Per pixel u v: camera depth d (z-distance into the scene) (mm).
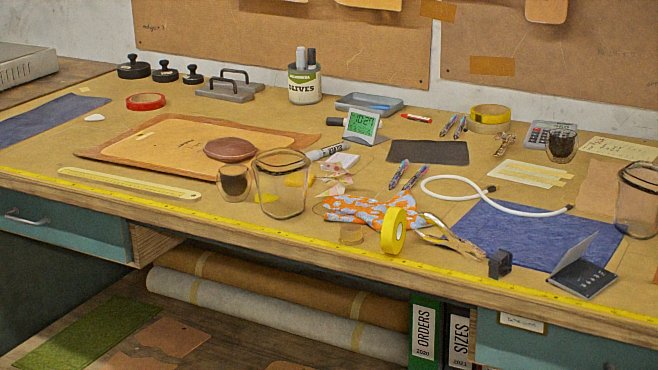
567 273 1271
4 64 2266
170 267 2522
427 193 1587
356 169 1714
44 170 1745
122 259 1707
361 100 2128
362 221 1473
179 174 1685
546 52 1896
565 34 1861
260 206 1557
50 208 1760
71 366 2155
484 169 1699
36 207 1782
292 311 2244
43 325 2421
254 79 2329
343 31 2130
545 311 1230
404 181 1649
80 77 2397
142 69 2364
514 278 1292
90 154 1818
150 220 1570
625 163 1712
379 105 2063
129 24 2478
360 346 2144
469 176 1667
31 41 2707
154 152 1813
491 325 1330
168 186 1633
